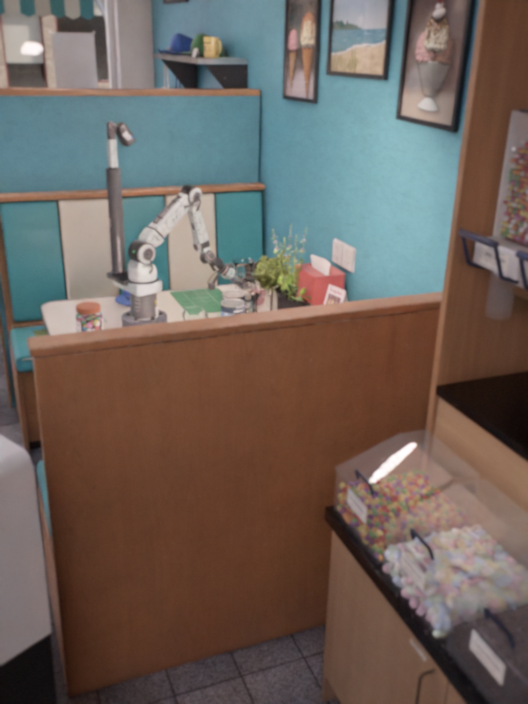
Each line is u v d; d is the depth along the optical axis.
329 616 2.005
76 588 1.998
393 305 2.042
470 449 1.758
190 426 1.941
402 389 2.160
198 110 3.553
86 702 2.114
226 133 3.644
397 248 2.636
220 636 2.256
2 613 1.559
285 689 2.169
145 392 1.856
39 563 1.599
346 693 1.961
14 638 1.604
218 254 3.736
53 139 3.364
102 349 1.774
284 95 3.343
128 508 1.965
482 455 1.717
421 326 2.099
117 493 1.935
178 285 3.702
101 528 1.957
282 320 1.923
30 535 1.559
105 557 1.996
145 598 2.097
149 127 3.499
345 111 2.871
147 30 5.423
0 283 3.513
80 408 1.807
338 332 2.003
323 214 3.159
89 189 3.503
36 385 1.746
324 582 2.335
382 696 1.760
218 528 2.101
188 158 3.621
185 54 4.000
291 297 2.908
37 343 1.734
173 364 1.856
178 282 3.698
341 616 1.928
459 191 1.657
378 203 2.721
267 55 3.514
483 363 1.871
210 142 3.631
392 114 2.562
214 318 1.916
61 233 3.432
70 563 1.962
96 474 1.891
